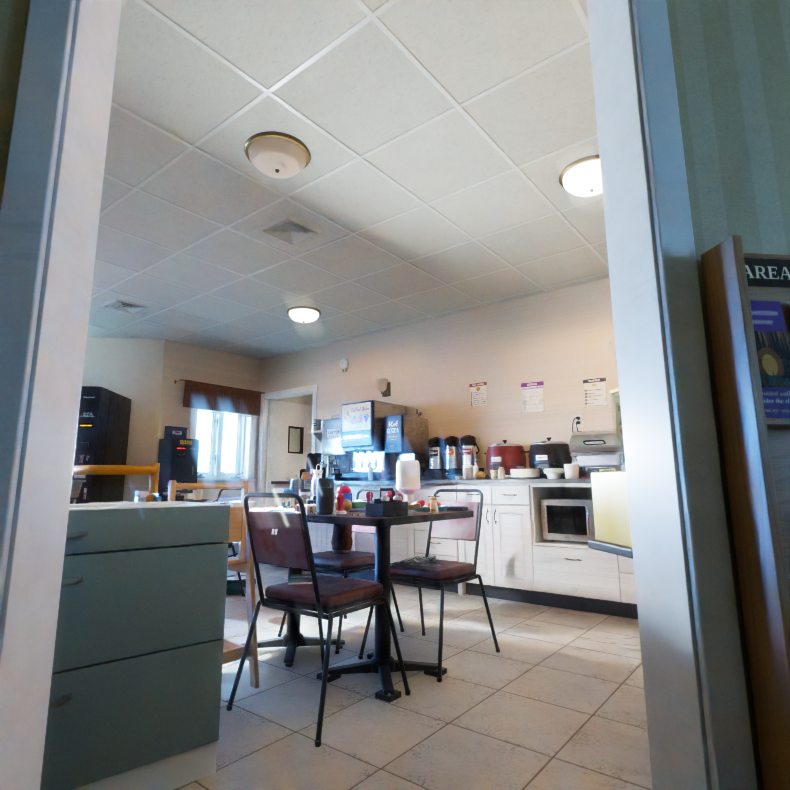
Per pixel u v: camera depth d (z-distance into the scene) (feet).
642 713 6.625
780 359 2.968
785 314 3.104
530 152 8.990
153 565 5.132
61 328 2.925
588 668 8.235
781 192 3.406
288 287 15.126
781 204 3.389
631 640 9.680
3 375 2.611
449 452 16.041
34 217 2.770
